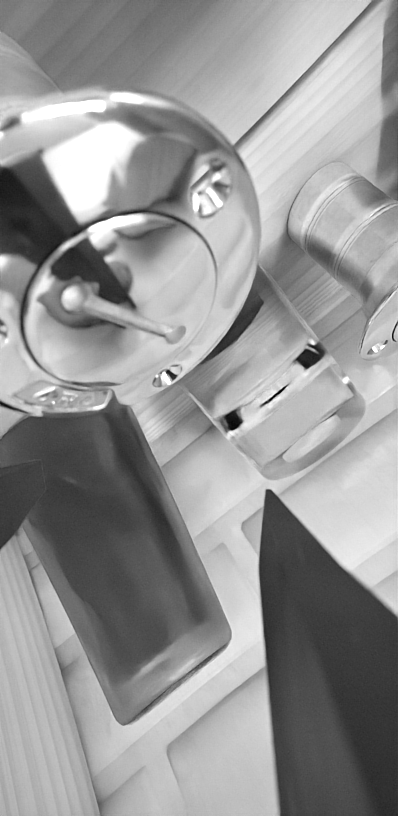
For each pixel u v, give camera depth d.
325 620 0.054
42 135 0.063
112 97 0.065
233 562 0.287
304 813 0.053
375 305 0.191
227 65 0.154
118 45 0.133
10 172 0.064
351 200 0.198
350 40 0.174
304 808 0.053
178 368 0.123
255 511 0.293
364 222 0.193
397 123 0.219
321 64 0.175
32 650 0.294
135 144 0.069
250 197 0.090
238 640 0.271
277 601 0.072
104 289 0.082
